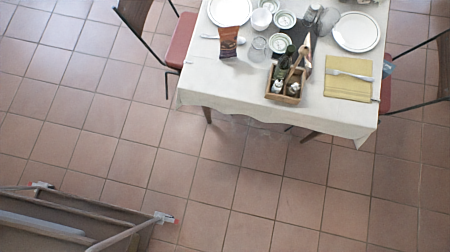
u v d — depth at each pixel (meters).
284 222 1.556
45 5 1.986
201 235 1.550
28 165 1.683
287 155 1.653
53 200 1.471
